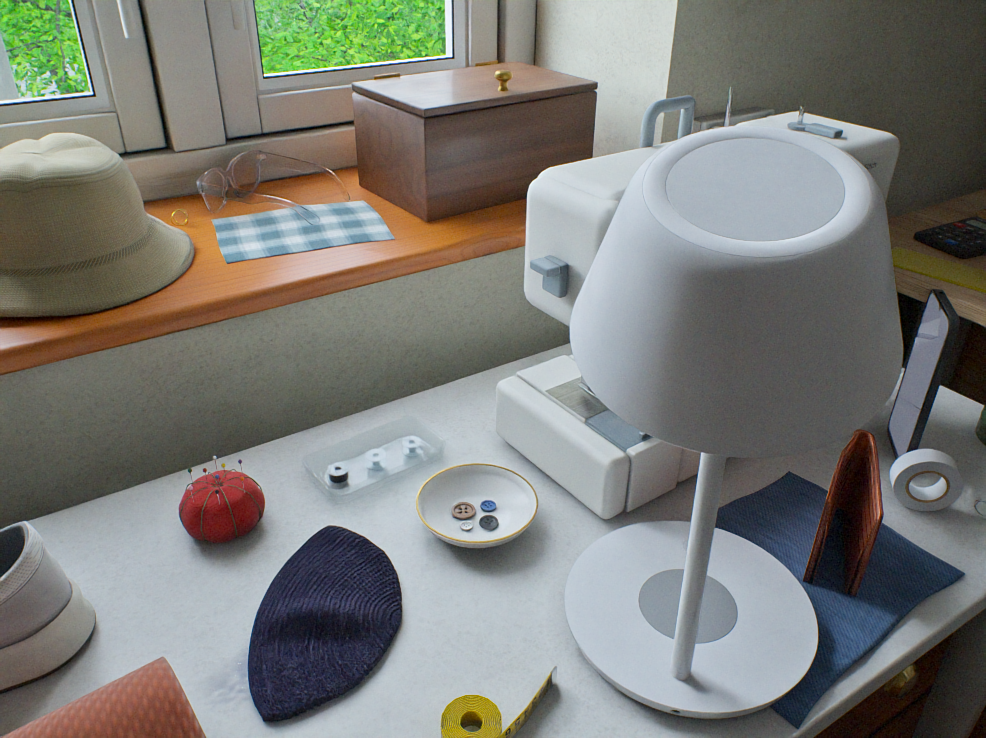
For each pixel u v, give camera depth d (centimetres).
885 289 42.8
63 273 80.8
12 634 56.7
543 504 75.8
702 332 41.7
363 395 104.7
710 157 45.3
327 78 117.6
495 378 95.0
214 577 67.5
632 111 117.2
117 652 60.9
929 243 133.7
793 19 118.3
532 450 78.7
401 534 72.1
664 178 44.4
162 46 101.5
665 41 108.5
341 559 68.1
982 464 81.8
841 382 43.0
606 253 46.7
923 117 148.0
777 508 75.5
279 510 74.7
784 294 39.7
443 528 71.6
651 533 69.7
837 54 127.2
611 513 72.4
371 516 74.1
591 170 67.7
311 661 59.1
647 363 44.5
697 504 49.2
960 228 136.5
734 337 41.2
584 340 49.2
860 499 68.3
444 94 102.6
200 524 69.0
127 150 106.1
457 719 54.4
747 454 44.5
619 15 114.2
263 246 95.7
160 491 76.9
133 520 73.3
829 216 41.0
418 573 68.1
